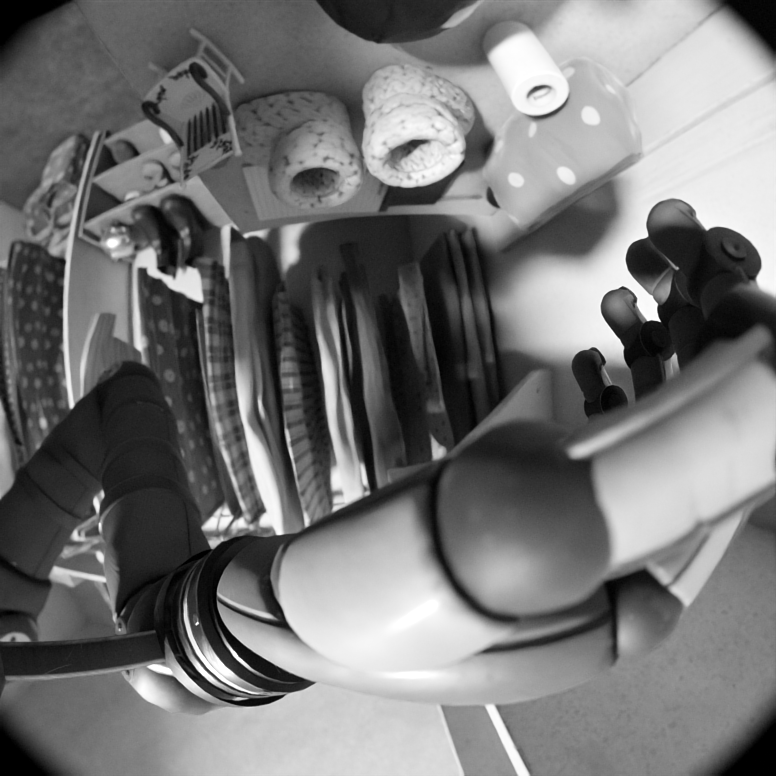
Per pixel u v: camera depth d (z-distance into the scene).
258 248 0.571
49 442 0.162
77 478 0.175
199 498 0.561
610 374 0.282
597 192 0.231
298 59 0.126
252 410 0.468
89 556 0.676
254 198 0.302
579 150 0.156
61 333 0.553
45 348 0.503
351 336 0.568
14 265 0.335
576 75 0.111
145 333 0.454
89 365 0.423
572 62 0.109
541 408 0.398
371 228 0.996
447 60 0.139
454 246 0.512
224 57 0.101
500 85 0.162
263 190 0.291
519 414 0.393
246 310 0.453
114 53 0.055
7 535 0.095
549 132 0.164
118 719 0.369
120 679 0.579
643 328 0.064
